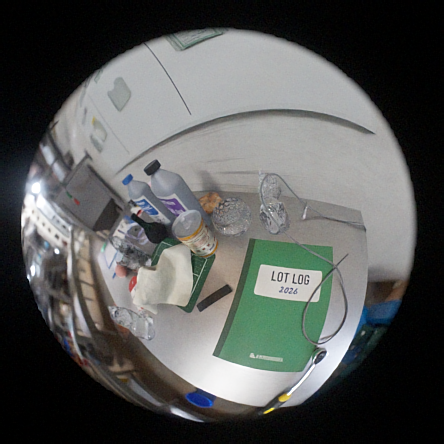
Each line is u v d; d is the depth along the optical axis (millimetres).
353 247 176
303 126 149
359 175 139
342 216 227
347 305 118
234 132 234
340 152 140
